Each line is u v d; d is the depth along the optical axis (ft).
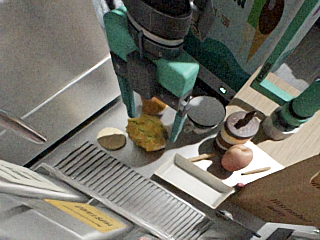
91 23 0.574
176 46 0.417
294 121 1.490
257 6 2.281
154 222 1.004
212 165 1.067
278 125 1.630
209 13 0.445
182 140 1.033
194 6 0.413
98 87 0.788
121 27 0.400
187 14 0.360
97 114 0.952
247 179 1.108
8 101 0.588
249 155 0.832
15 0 0.427
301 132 1.840
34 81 0.594
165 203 0.978
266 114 1.768
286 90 1.799
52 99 0.687
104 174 0.931
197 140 1.048
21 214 0.357
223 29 2.743
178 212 1.026
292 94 1.812
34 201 0.429
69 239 0.374
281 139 1.795
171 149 1.023
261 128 1.762
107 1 2.752
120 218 0.880
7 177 0.474
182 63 0.455
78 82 0.704
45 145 0.842
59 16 0.506
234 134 0.830
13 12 0.440
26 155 0.812
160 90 0.536
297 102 1.369
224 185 0.991
